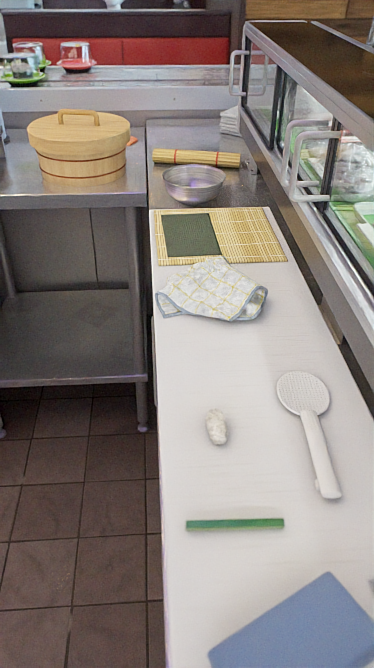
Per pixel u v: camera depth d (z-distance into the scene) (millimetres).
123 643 1368
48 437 1930
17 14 3453
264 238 1043
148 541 1599
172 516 549
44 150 1347
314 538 529
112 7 4213
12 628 1395
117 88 1773
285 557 513
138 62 3637
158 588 1483
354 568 504
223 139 1656
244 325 819
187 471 595
